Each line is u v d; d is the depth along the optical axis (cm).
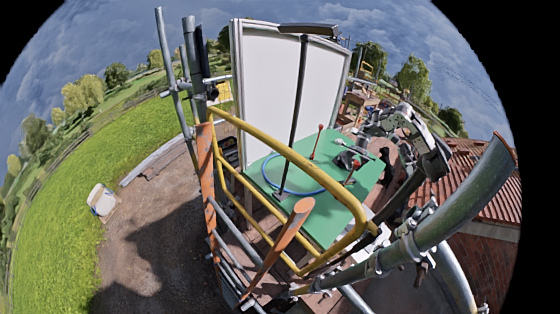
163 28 39.6
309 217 66.3
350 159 54.7
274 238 138.3
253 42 36.7
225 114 45.3
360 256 77.9
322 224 64.0
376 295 97.2
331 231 61.8
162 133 765.8
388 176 162.1
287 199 72.2
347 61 64.2
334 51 55.1
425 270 12.0
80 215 453.6
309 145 98.4
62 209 475.0
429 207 14.9
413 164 49.0
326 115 101.2
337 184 26.6
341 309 96.7
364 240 25.5
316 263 45.6
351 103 397.1
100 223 428.9
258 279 56.5
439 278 74.4
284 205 70.3
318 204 70.1
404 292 90.6
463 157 71.0
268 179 77.7
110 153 721.9
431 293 76.5
